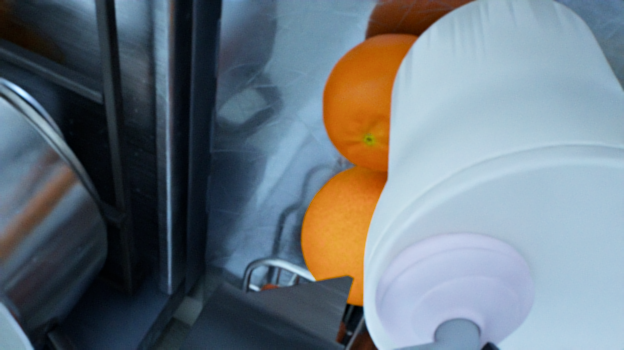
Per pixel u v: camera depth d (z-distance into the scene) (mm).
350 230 408
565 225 162
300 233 538
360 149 377
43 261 477
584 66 190
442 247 163
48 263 481
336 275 420
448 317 164
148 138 507
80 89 454
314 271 435
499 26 205
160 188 534
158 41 426
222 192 544
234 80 455
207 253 616
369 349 528
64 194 481
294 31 407
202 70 485
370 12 377
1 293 452
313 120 449
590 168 151
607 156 151
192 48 458
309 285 151
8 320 455
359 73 358
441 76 202
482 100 179
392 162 209
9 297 460
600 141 154
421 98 204
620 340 183
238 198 541
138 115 494
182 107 479
